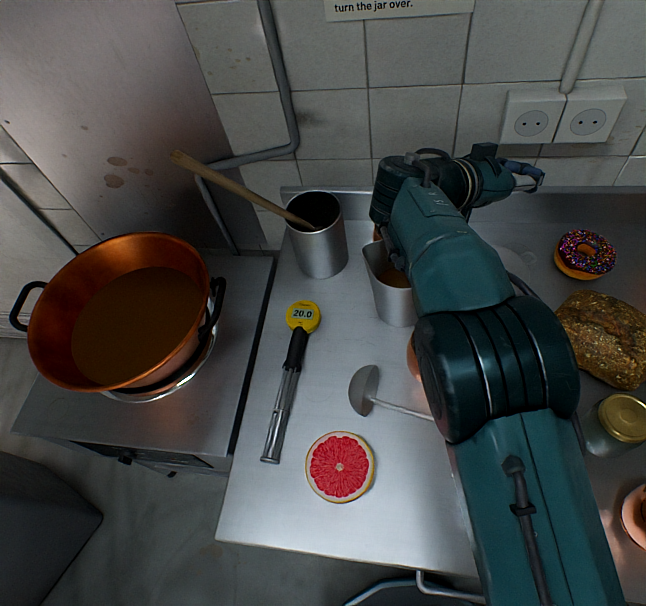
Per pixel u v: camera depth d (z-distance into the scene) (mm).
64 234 1252
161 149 931
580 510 263
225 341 1049
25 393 1870
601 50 656
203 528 1503
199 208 1077
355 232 994
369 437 752
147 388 990
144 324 1016
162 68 771
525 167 570
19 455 1727
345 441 698
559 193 868
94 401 1009
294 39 701
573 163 831
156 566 1460
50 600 1447
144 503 1571
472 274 311
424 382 326
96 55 766
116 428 968
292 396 800
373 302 892
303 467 740
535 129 741
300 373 830
